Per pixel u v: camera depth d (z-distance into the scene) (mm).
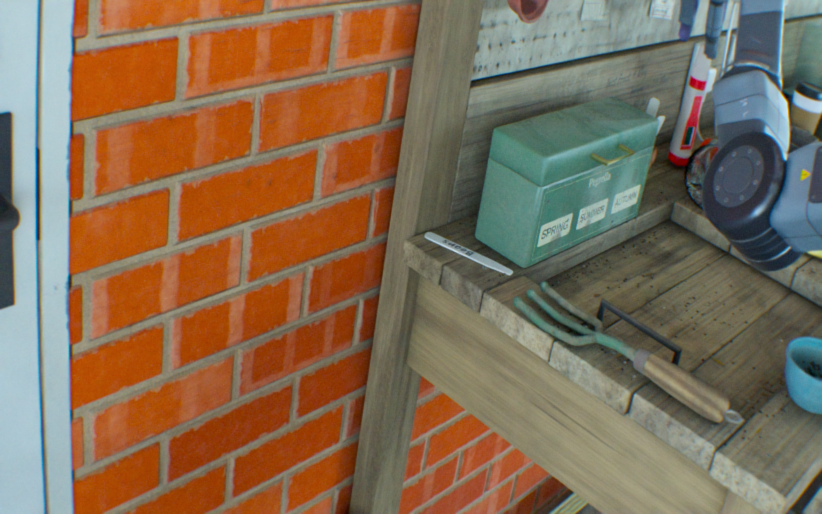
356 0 1113
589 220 1338
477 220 1290
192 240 1063
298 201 1165
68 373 992
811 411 1090
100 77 894
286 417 1298
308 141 1142
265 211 1129
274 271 1177
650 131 1384
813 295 1396
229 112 1032
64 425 1012
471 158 1311
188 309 1096
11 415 956
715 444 1011
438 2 1170
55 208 909
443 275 1227
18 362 941
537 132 1256
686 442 1029
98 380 1026
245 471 1274
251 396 1233
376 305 1358
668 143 1748
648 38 1588
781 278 1427
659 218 1513
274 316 1206
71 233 934
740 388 1172
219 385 1176
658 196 1535
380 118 1221
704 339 1255
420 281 1319
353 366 1370
